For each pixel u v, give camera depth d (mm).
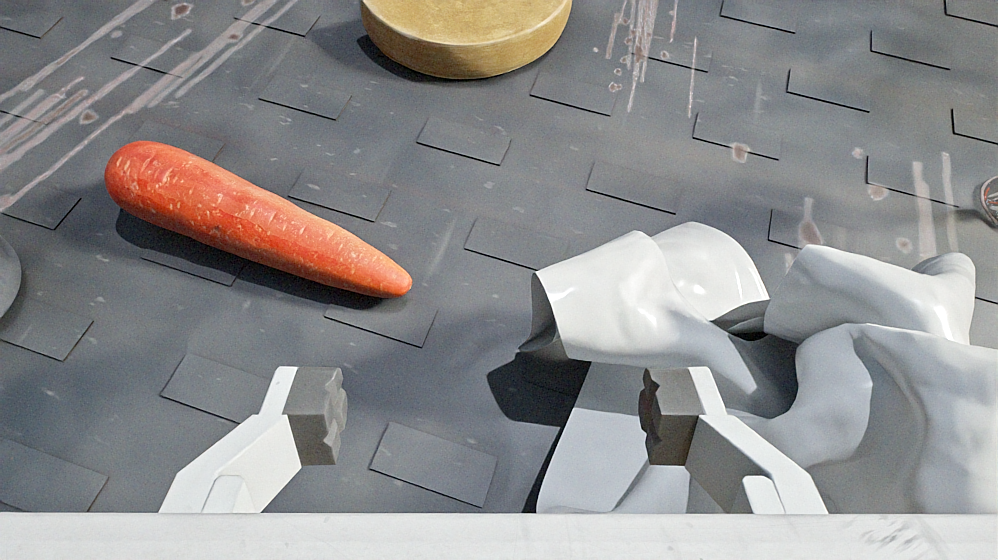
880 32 436
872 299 209
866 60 423
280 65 398
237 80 390
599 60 412
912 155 380
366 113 380
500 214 346
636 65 411
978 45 435
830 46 429
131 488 266
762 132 384
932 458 173
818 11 447
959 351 176
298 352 300
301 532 109
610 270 244
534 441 283
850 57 424
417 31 378
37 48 398
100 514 113
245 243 300
